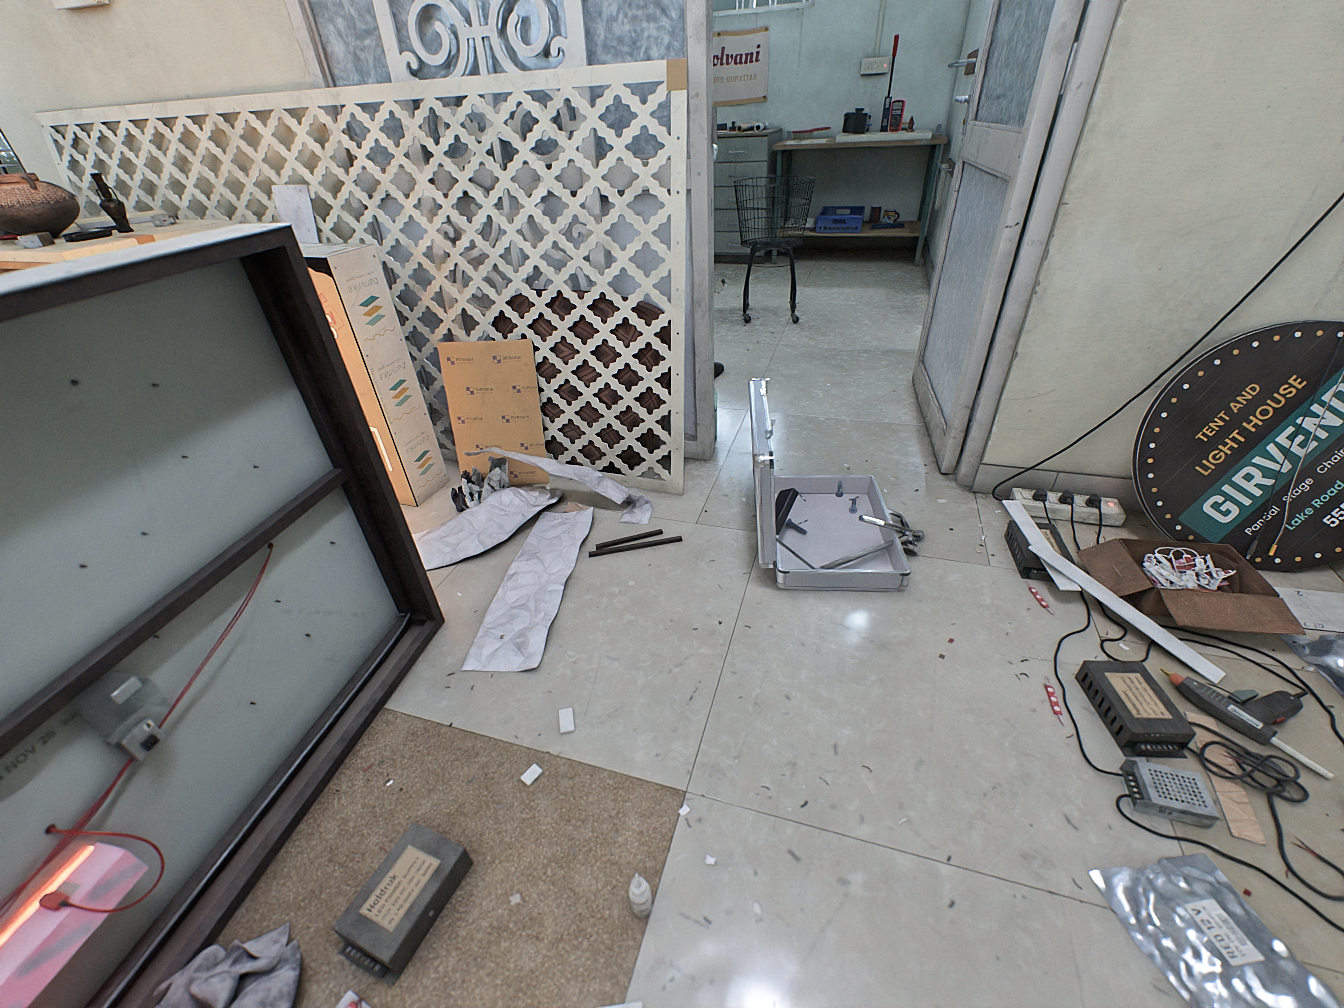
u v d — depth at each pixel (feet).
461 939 2.862
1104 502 5.363
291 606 3.585
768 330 10.302
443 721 3.908
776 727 3.750
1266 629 3.946
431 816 3.377
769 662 4.188
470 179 5.612
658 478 6.349
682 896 2.972
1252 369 4.455
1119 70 3.873
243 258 3.065
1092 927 2.779
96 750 2.603
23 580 2.304
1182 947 2.616
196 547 2.974
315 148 5.685
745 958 2.744
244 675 3.304
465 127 5.444
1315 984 2.477
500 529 5.501
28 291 2.000
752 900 2.942
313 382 3.514
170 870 2.976
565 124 5.034
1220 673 3.905
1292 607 4.369
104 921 2.691
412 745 3.768
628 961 2.756
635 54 4.720
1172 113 3.913
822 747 3.619
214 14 5.443
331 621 3.918
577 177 5.305
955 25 12.509
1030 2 4.761
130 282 2.302
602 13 4.631
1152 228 4.284
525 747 3.718
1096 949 2.708
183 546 2.909
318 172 5.790
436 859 3.006
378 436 5.658
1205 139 3.936
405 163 5.445
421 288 5.993
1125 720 3.474
